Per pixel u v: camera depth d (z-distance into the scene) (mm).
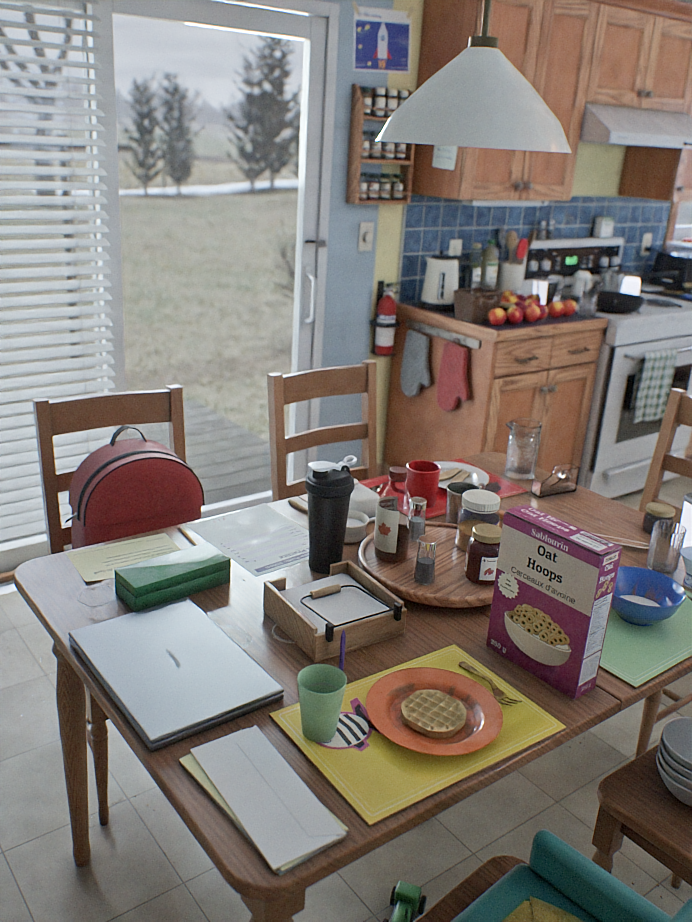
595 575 1290
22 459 2833
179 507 2001
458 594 1601
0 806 2067
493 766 1212
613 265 4371
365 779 1167
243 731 1236
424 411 3650
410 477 2017
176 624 1470
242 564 1730
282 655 1439
